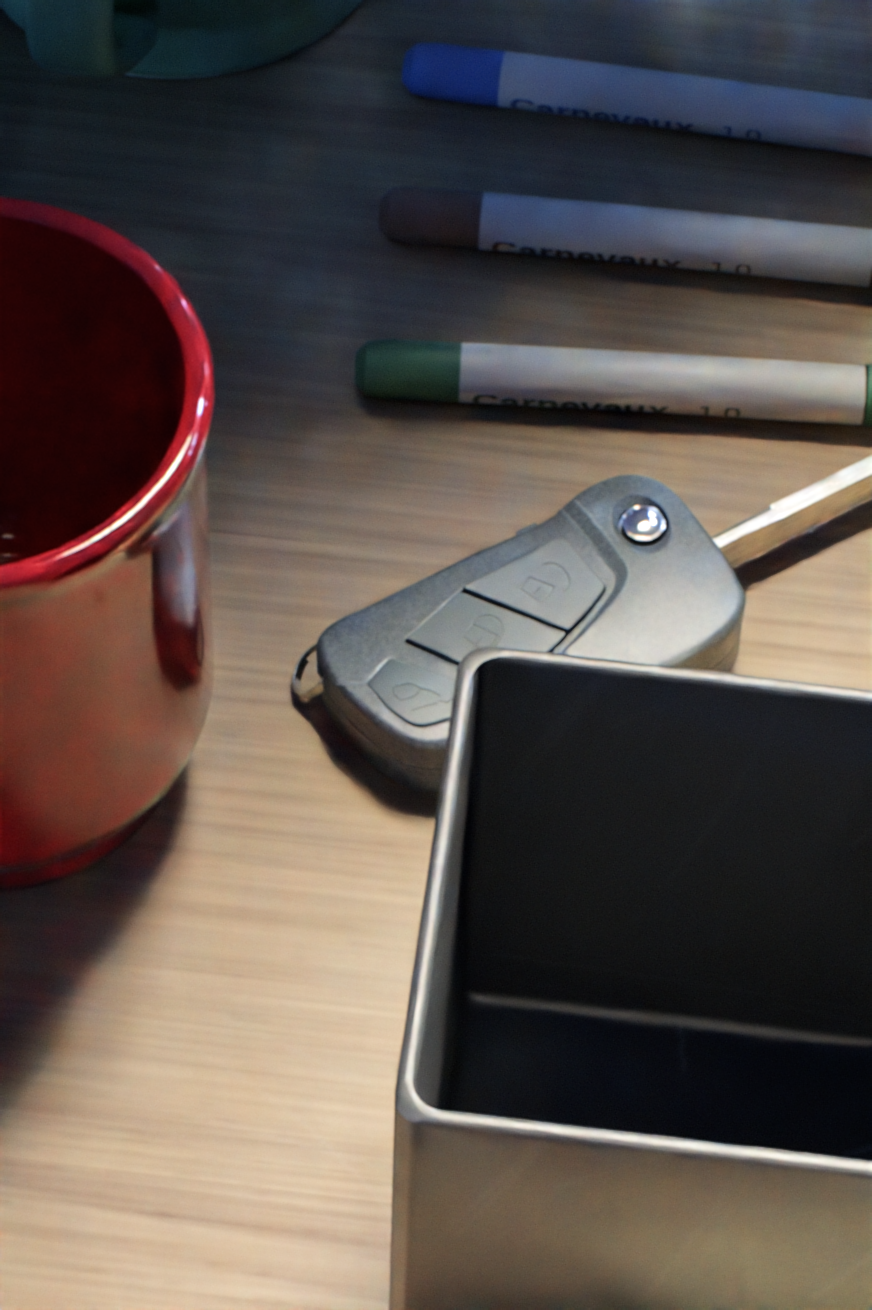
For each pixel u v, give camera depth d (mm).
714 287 721
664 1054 636
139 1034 643
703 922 612
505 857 604
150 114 744
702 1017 637
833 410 698
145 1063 641
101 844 648
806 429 705
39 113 745
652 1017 639
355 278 723
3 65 751
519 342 715
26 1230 626
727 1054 636
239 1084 639
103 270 601
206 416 581
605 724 568
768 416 701
